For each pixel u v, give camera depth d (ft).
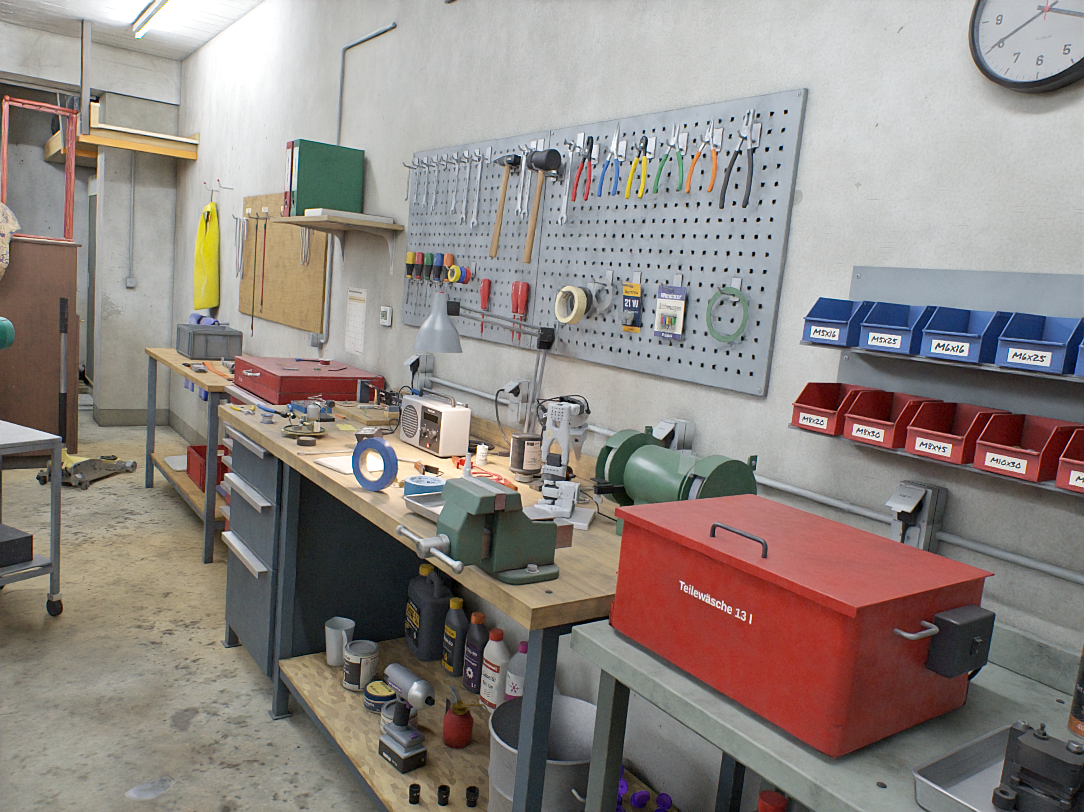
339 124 12.603
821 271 5.690
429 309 10.236
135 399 22.076
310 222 11.169
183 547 13.395
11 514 14.188
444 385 10.029
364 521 8.988
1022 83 4.480
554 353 8.130
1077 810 3.199
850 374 5.504
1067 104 4.435
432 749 7.191
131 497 15.810
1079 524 4.398
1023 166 4.618
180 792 7.309
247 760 7.869
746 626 3.814
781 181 5.904
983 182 4.797
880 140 5.325
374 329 11.670
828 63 5.637
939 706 3.903
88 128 18.516
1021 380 4.627
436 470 7.381
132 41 19.653
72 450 17.428
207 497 12.623
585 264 7.798
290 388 10.542
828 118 5.639
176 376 21.848
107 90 20.402
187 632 10.406
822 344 5.160
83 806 7.006
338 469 7.151
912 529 4.964
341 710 7.683
